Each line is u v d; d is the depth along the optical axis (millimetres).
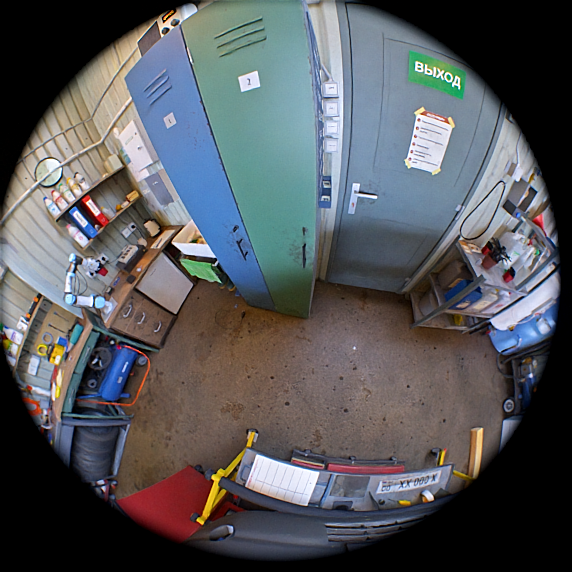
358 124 459
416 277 1075
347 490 325
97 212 728
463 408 481
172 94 207
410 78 186
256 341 1320
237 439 802
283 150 332
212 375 1160
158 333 1299
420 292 1174
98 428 488
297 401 960
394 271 1131
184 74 162
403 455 478
